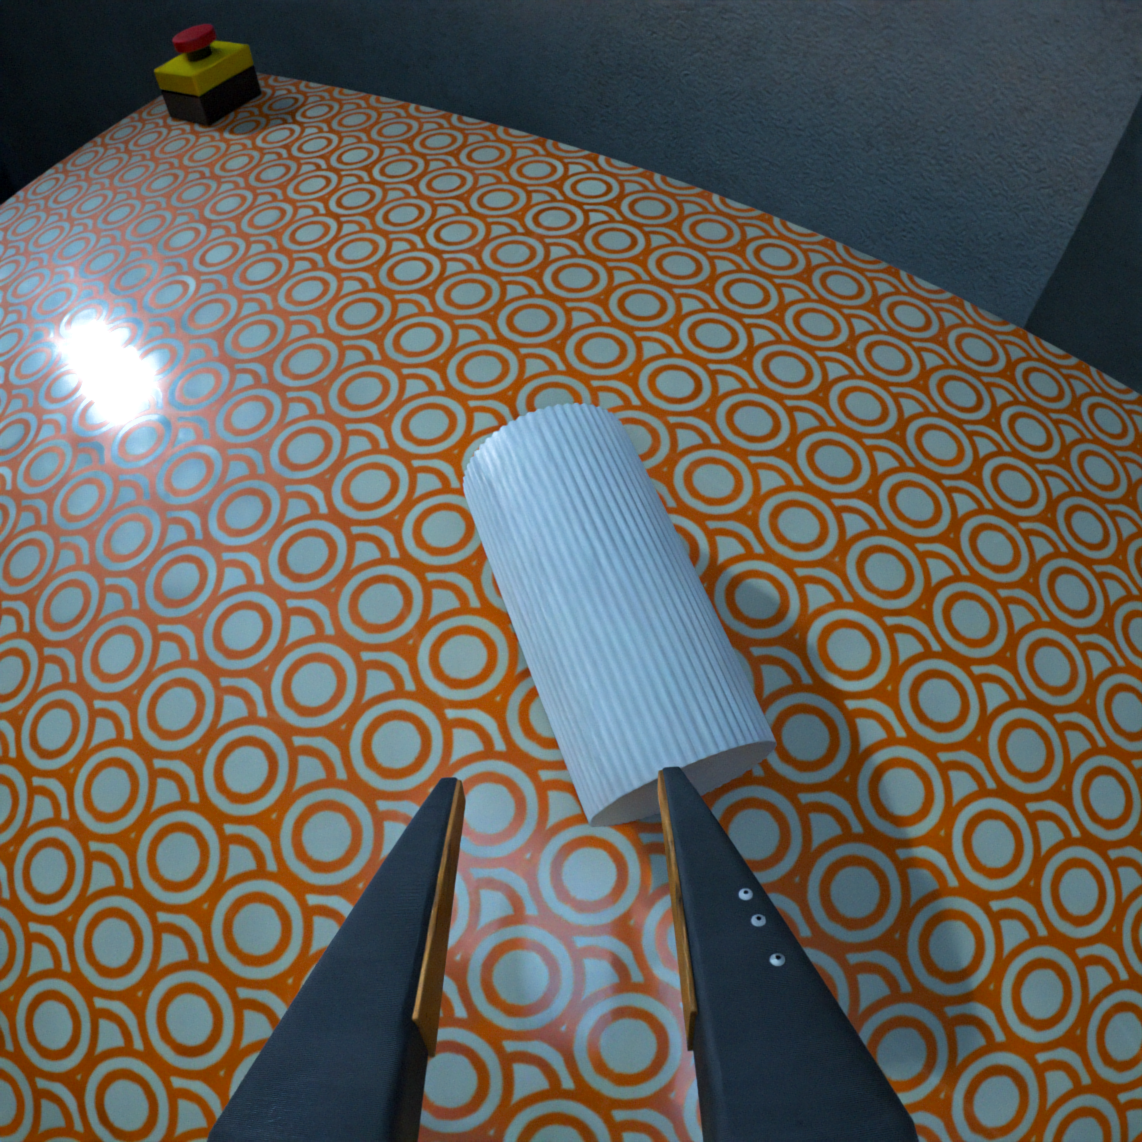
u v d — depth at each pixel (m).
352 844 0.289
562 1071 0.247
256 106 0.600
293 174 0.530
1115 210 1.002
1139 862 0.274
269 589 0.347
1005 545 0.356
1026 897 0.271
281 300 0.451
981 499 0.370
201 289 0.461
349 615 0.340
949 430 0.393
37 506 0.375
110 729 0.311
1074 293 1.162
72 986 0.254
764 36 0.498
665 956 0.268
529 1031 0.254
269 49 0.805
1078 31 0.358
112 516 0.370
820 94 0.511
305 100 0.599
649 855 0.287
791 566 0.351
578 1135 0.235
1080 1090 0.229
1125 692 0.314
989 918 0.268
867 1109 0.098
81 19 0.953
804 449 0.385
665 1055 0.249
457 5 0.624
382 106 0.583
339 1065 0.113
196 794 0.298
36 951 0.260
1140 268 1.041
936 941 0.265
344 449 0.388
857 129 0.516
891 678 0.322
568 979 0.264
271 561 0.355
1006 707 0.313
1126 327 1.135
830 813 0.293
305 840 0.290
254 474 0.381
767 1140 0.096
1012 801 0.292
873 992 0.257
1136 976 0.249
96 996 0.253
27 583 0.350
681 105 0.591
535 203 0.496
